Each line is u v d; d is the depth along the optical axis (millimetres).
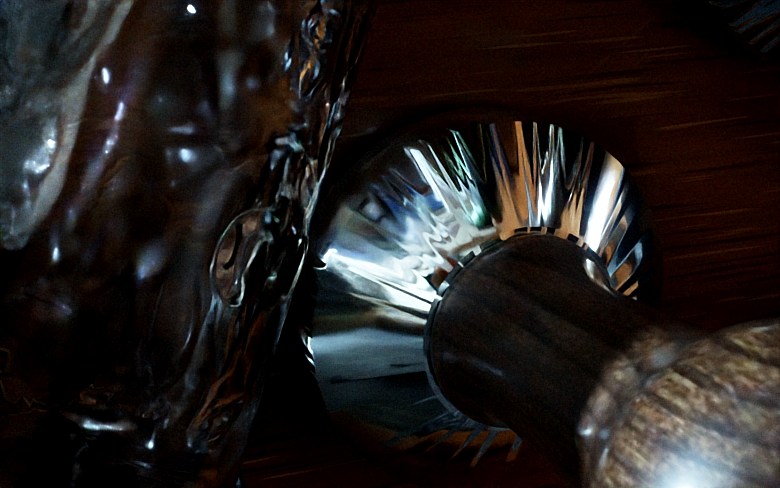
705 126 238
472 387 200
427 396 208
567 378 176
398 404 209
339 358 207
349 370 208
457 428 212
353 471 231
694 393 148
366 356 206
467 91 219
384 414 211
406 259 203
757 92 240
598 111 229
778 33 220
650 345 169
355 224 203
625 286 218
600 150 216
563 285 194
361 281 204
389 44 212
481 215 204
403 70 214
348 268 204
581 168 213
